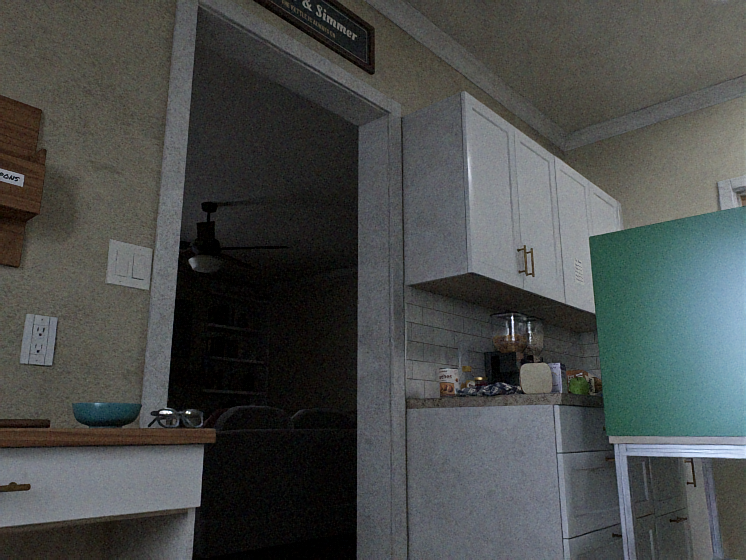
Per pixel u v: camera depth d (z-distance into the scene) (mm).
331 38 2381
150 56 1763
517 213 2638
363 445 2352
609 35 2963
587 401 2113
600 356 1919
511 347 2686
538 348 2820
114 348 1546
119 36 1698
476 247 2332
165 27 1818
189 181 4690
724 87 3368
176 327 6690
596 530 2038
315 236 6024
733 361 1680
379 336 2397
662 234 1862
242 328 7645
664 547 2486
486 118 2573
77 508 1084
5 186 1325
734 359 1679
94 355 1505
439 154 2488
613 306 1916
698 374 1729
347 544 4376
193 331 6911
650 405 1794
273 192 4910
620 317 1896
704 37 2979
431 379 2513
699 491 2962
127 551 1391
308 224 5673
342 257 6757
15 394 1361
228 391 7343
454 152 2438
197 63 3184
